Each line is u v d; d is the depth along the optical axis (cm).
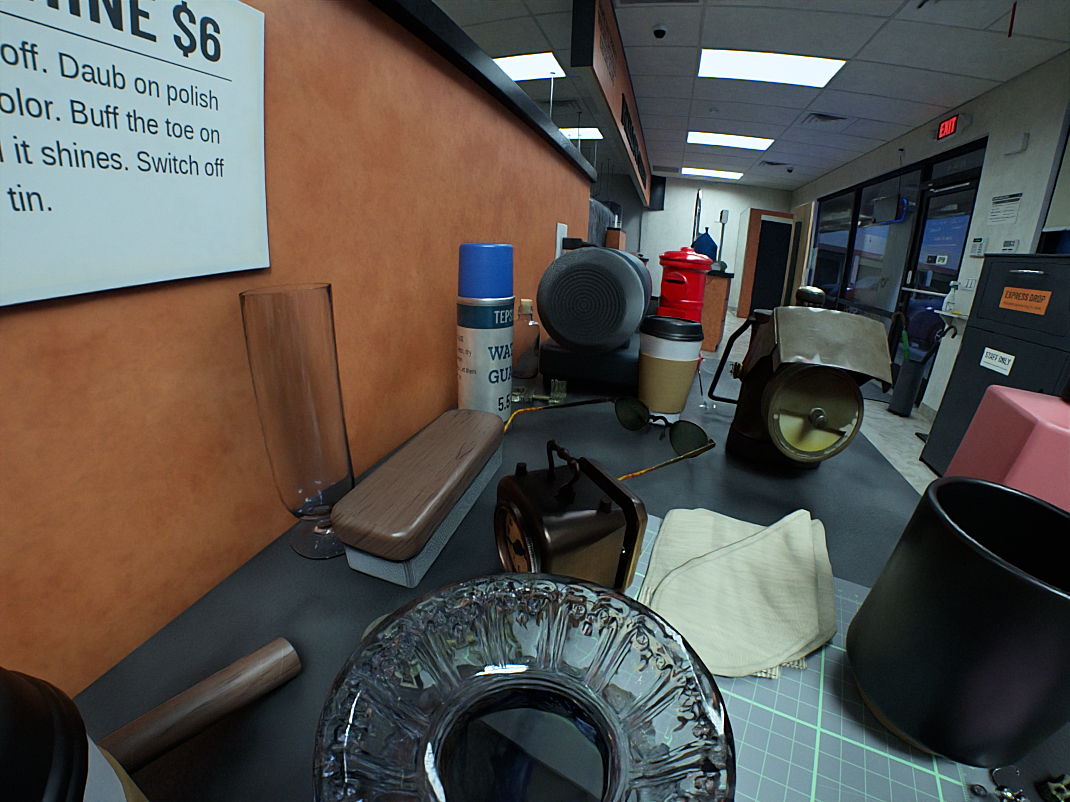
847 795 9.7
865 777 10.1
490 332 33.9
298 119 19.0
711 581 19.6
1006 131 186.5
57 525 11.1
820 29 192.5
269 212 19.1
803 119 351.3
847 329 24.7
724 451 36.3
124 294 12.9
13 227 8.5
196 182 14.5
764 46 229.8
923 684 9.6
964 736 8.5
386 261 30.1
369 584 20.1
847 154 420.1
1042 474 10.8
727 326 629.7
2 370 9.1
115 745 8.0
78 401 11.7
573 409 44.6
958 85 203.3
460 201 39.0
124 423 13.6
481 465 26.7
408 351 35.4
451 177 36.4
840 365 23.8
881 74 223.0
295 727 12.3
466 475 24.3
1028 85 163.8
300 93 18.5
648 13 215.5
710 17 208.1
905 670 10.3
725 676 15.0
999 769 9.1
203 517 18.0
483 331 33.7
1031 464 11.1
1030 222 174.6
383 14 22.2
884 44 187.7
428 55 28.1
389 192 28.5
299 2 16.3
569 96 391.4
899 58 197.0
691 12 206.4
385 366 32.6
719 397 44.8
